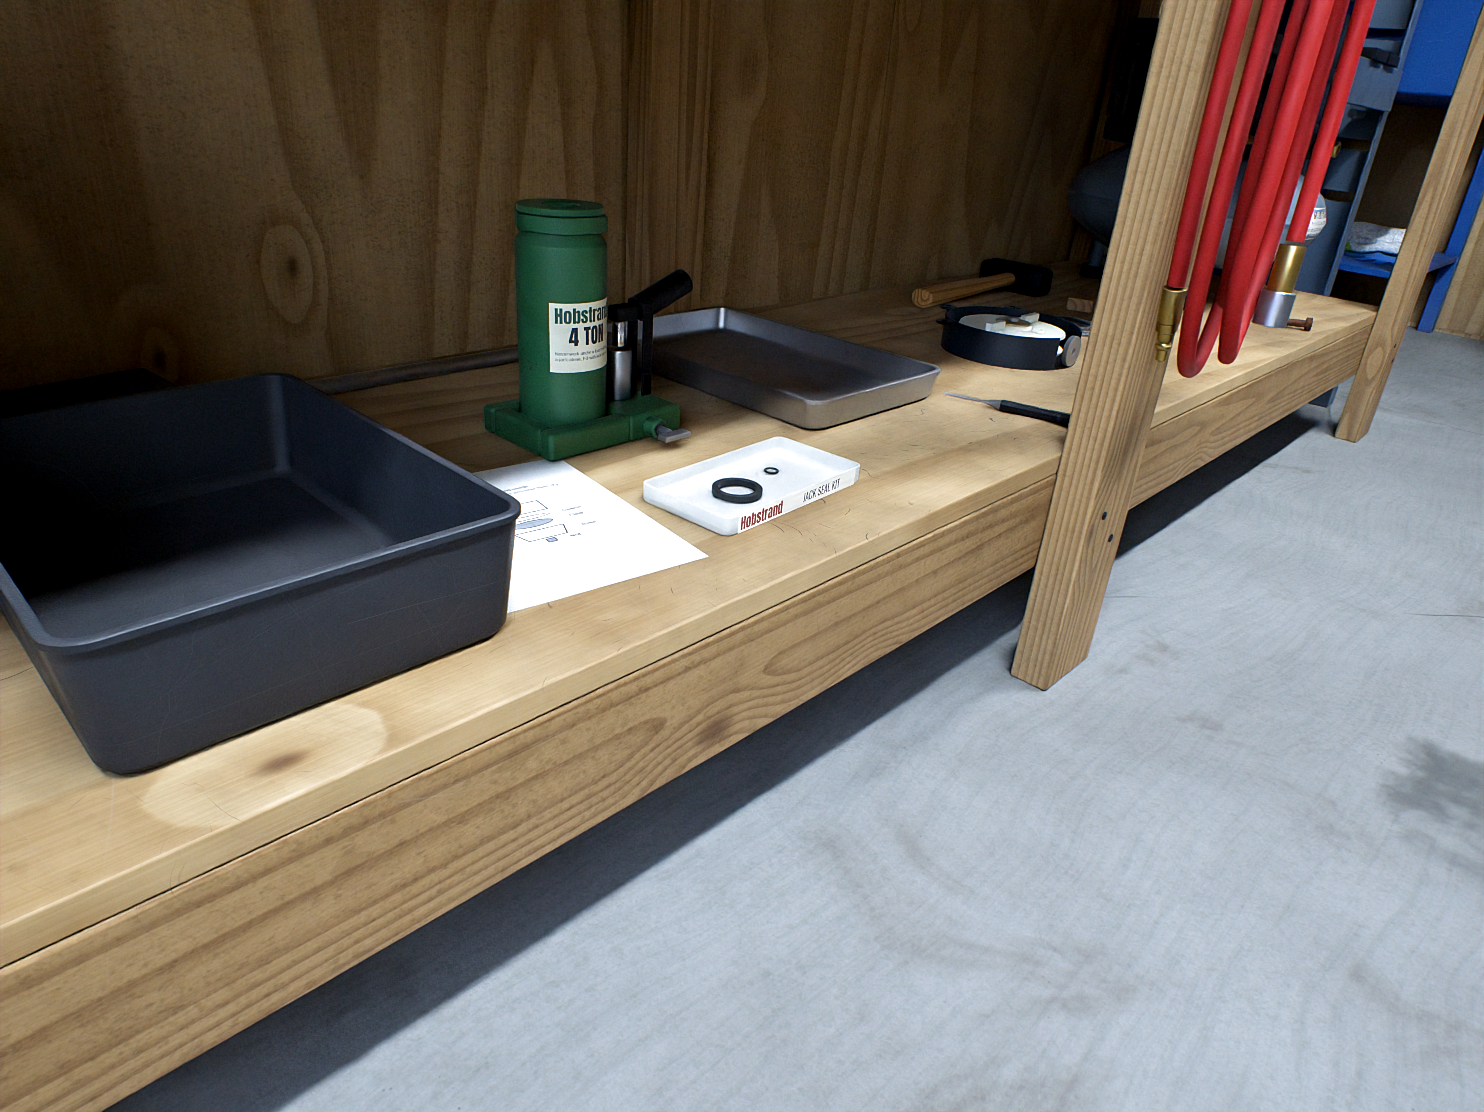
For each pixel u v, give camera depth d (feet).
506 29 2.954
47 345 2.378
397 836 1.358
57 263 2.330
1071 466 2.585
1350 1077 1.747
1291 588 3.616
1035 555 2.736
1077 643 2.910
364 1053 1.661
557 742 1.535
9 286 2.275
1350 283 9.217
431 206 2.991
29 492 1.749
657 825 2.233
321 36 2.579
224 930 1.200
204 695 1.223
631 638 1.603
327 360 2.929
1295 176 2.333
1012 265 4.731
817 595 1.950
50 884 1.047
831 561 1.945
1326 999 1.906
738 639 1.801
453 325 3.201
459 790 1.415
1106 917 2.070
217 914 1.184
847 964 1.913
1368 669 3.108
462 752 1.400
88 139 2.283
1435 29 6.328
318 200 2.735
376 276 2.945
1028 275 4.673
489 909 1.973
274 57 2.515
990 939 1.995
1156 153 2.205
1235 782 2.526
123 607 1.548
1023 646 2.860
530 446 2.313
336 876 1.303
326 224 2.777
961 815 2.338
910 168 4.703
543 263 2.161
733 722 1.893
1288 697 2.921
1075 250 6.187
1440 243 8.622
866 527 2.077
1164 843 2.295
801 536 2.012
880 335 3.721
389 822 1.338
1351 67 2.118
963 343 3.472
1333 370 4.821
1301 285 7.286
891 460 2.466
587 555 1.861
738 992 1.836
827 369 3.165
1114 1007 1.860
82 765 1.224
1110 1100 1.681
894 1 4.183
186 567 1.681
